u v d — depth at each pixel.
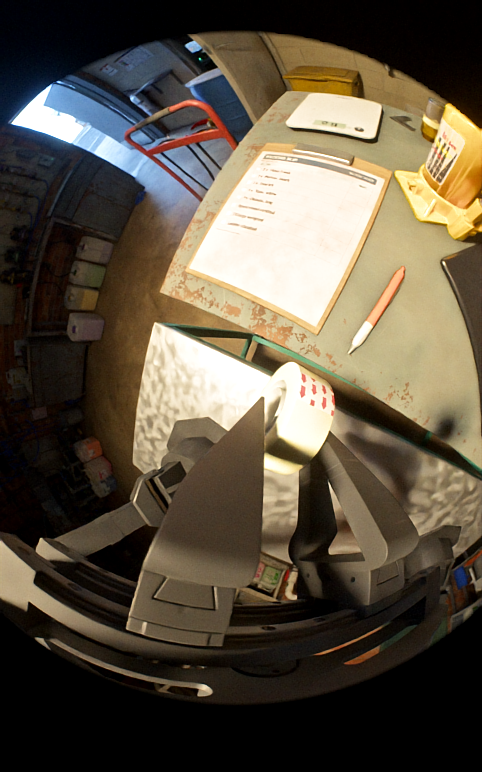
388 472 0.238
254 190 0.216
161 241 1.354
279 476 0.322
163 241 1.345
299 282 0.218
